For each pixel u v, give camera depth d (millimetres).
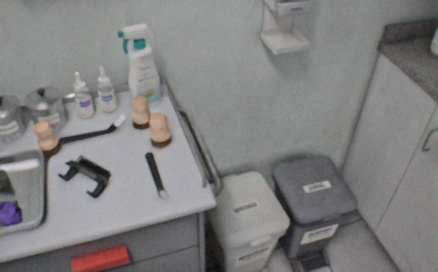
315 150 1764
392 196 1595
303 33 1312
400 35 1443
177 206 886
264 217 1464
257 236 1419
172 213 875
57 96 1016
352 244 1852
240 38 1243
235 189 1558
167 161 984
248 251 1501
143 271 1028
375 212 1732
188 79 1279
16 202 867
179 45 1186
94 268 887
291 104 1517
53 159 980
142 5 1064
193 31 1171
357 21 1355
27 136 1039
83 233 829
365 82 1580
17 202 876
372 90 1581
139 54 1009
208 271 1748
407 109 1408
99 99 1156
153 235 936
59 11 995
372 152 1669
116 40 1105
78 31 1049
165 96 1170
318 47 1375
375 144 1637
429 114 1307
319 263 1729
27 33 1002
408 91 1383
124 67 1171
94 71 1145
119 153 1000
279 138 1625
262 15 1214
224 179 1618
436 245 1389
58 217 856
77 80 1022
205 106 1379
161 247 981
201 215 947
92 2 1011
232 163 1628
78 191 910
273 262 1784
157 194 909
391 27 1401
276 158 1706
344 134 1761
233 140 1540
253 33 1247
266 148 1639
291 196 1542
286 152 1702
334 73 1486
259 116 1501
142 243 943
